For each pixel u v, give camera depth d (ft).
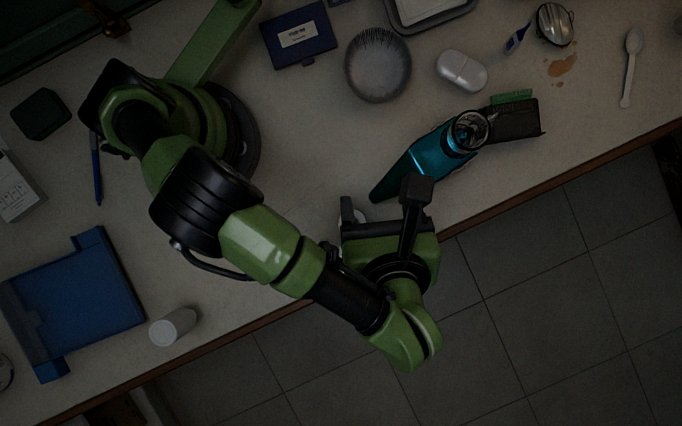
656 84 2.637
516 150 2.693
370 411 6.080
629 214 5.677
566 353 5.966
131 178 2.705
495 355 5.964
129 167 2.695
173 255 2.781
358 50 2.554
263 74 2.615
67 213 2.736
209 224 1.146
